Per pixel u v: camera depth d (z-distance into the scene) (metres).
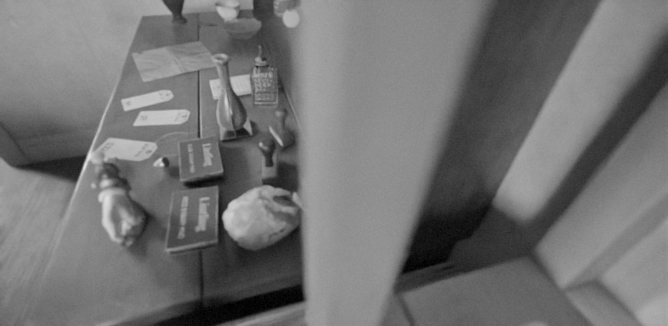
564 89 0.335
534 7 0.269
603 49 0.295
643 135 0.237
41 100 1.537
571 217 0.302
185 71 0.874
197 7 1.474
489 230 0.482
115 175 0.454
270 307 0.516
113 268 0.439
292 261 0.454
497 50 0.287
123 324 0.395
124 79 0.840
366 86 0.097
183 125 0.692
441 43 0.095
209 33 1.096
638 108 0.277
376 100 0.101
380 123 0.108
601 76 0.300
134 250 0.461
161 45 1.011
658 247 0.281
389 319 0.299
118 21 1.421
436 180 0.388
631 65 0.277
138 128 0.681
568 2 0.276
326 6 0.085
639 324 0.301
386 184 0.130
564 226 0.310
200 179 0.556
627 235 0.266
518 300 0.315
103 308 0.398
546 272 0.340
